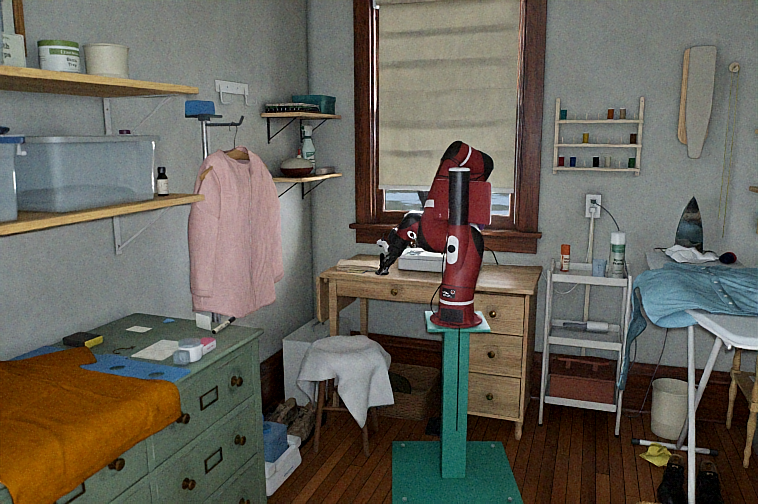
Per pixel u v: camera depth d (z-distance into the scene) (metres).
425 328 3.389
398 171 3.283
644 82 2.775
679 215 2.829
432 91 3.139
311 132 3.268
